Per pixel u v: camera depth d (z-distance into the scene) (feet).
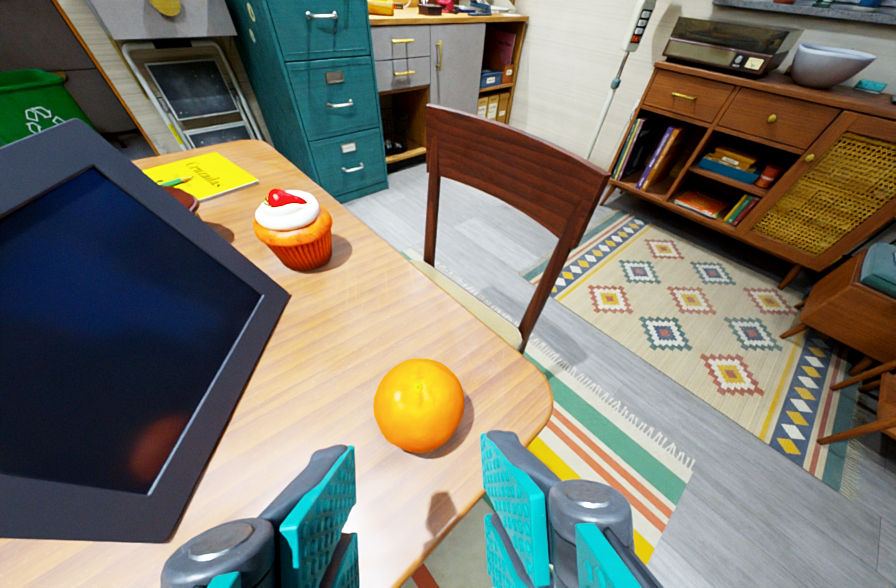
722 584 2.502
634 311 4.494
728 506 2.884
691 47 4.342
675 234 5.987
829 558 2.665
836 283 3.886
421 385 0.619
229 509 0.601
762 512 2.869
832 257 4.305
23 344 0.464
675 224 6.239
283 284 1.013
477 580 2.413
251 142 1.729
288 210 0.910
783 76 4.449
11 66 5.693
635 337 4.166
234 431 0.698
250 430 0.702
